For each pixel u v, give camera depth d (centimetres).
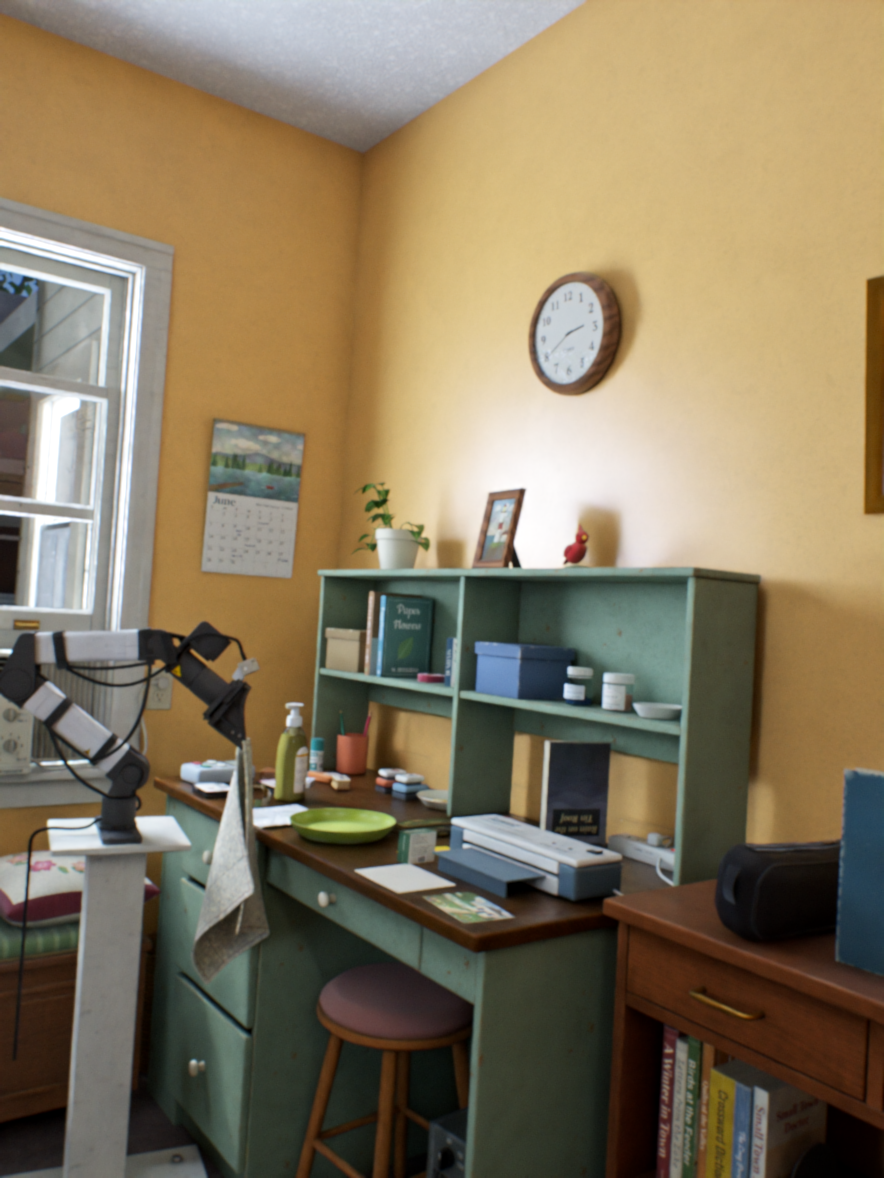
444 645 241.9
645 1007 134.9
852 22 165.0
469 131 254.6
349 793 229.2
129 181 257.6
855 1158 145.4
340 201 295.6
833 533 161.4
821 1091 112.9
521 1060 139.0
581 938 145.8
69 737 177.6
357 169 299.1
